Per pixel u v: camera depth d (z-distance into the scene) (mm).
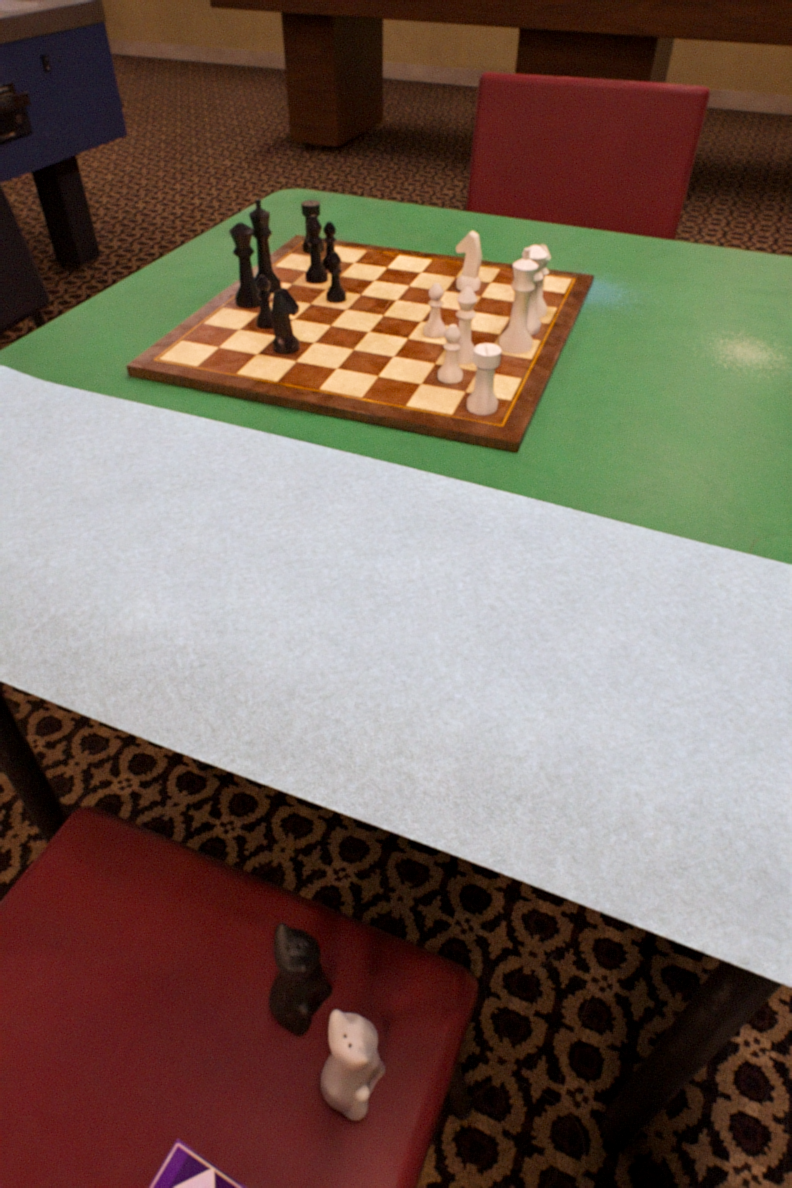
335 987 628
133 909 674
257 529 591
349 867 1180
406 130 4421
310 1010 582
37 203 3463
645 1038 1009
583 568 560
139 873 698
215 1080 580
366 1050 504
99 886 689
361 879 1166
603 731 452
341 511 608
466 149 4132
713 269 979
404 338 809
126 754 1328
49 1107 567
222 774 1299
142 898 682
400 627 515
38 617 536
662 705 469
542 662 494
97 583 543
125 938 656
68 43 2439
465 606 531
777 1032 1015
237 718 486
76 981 631
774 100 4705
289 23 3723
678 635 511
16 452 667
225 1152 548
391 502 616
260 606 527
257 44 5687
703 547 577
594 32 3202
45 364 790
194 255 1010
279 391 727
